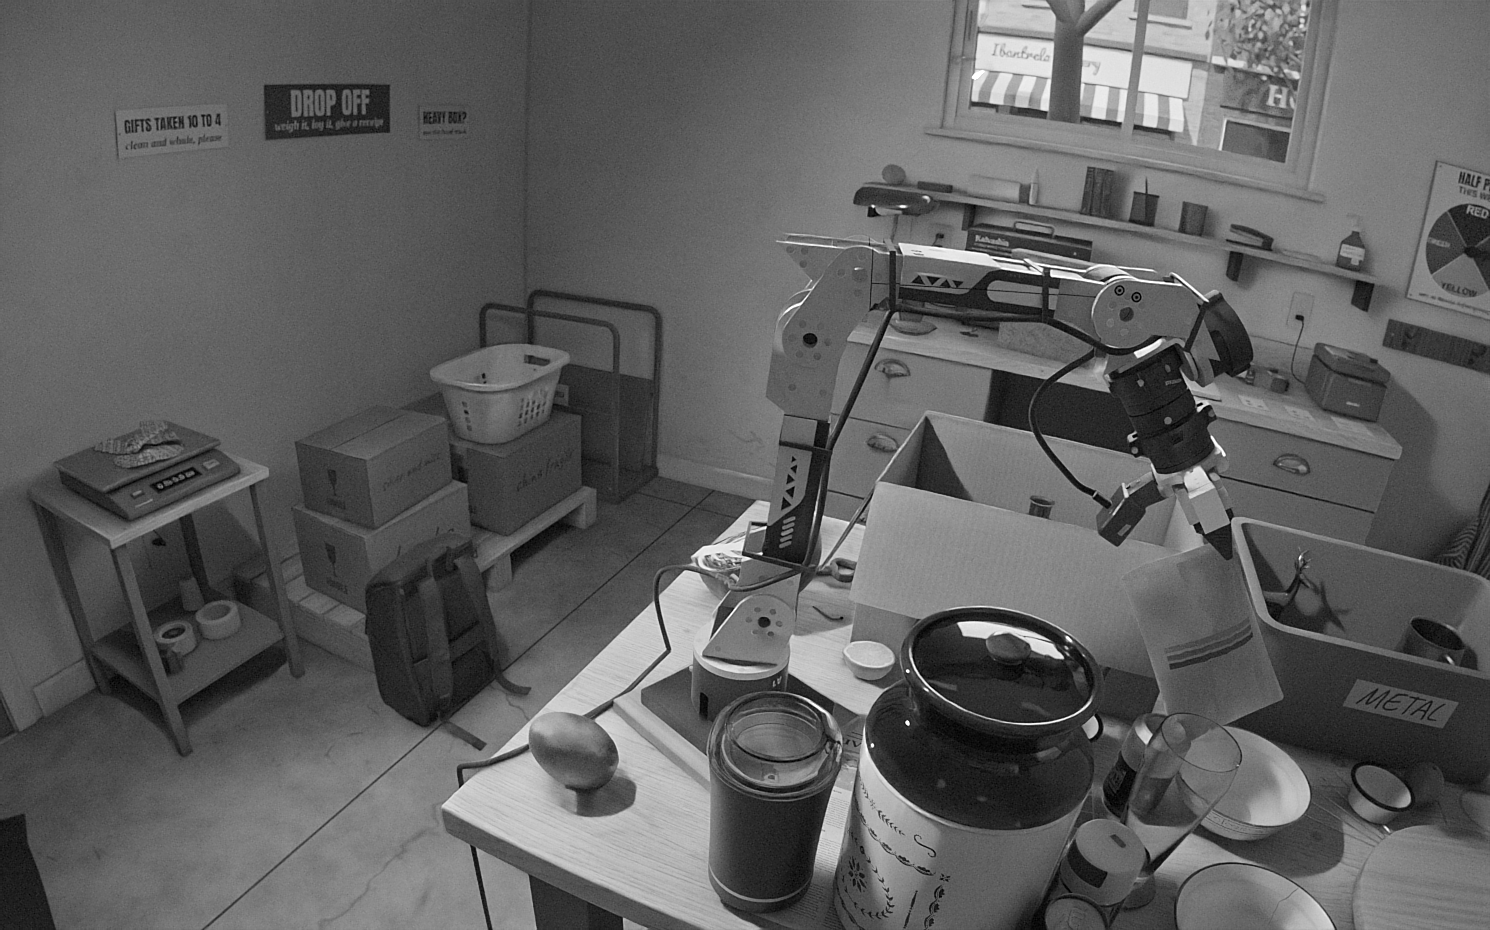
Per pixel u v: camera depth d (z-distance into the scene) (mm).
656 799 724
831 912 620
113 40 1531
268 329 2233
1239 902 591
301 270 2295
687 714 791
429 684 1911
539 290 3324
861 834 563
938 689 507
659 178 2971
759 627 743
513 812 691
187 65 1741
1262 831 640
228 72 1861
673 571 2738
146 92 1660
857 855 571
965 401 2193
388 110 2431
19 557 1616
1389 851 615
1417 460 2250
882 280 608
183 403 2010
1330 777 766
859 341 2229
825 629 1001
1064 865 566
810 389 653
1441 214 1971
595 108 2964
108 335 1749
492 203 3047
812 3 2526
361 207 2451
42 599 1690
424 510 2191
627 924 1480
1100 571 800
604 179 3058
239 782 1666
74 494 1590
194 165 1855
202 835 1506
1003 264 634
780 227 2863
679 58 2770
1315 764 786
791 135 2725
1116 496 690
